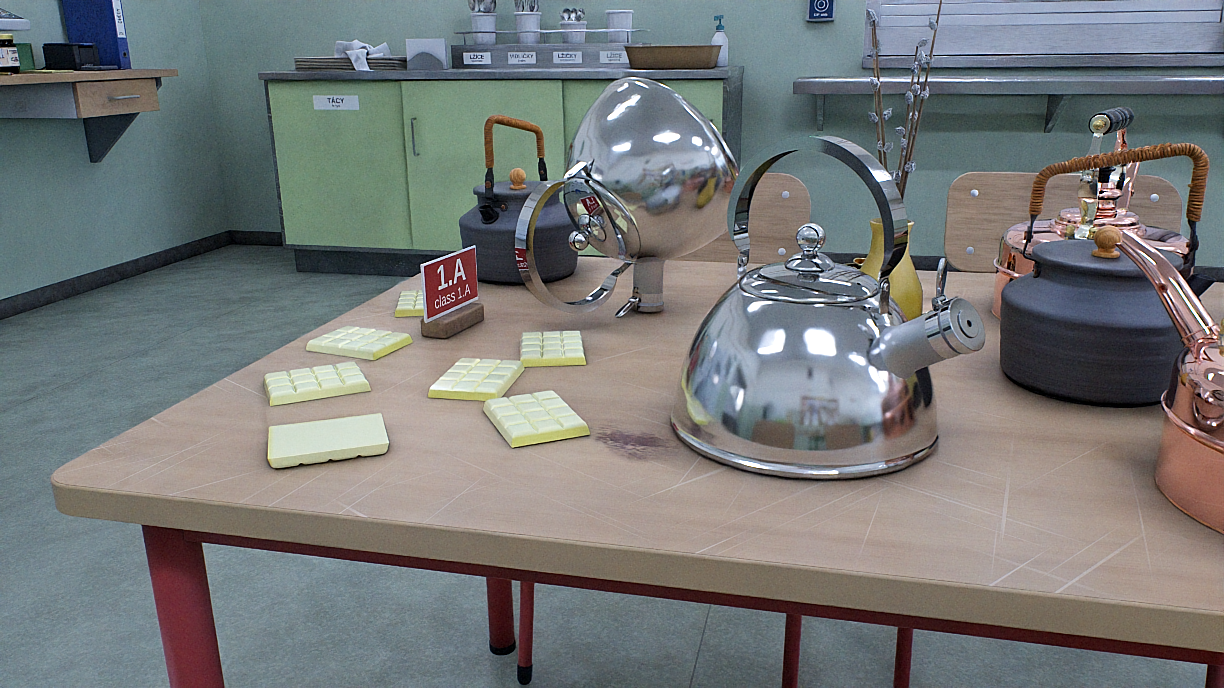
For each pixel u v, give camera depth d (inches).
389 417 31.05
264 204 182.59
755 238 59.95
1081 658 59.04
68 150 146.35
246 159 180.65
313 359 36.90
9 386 109.03
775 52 153.01
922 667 58.37
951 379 33.93
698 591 25.03
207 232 179.69
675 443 28.78
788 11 150.76
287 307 140.79
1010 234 40.47
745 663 58.94
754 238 59.97
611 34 152.67
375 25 167.08
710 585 22.65
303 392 32.52
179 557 28.69
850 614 24.20
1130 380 30.59
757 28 152.58
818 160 156.40
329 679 57.89
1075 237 38.06
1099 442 28.50
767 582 22.27
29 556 72.36
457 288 40.55
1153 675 57.39
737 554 22.50
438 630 62.62
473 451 28.38
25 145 138.61
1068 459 27.37
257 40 173.03
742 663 58.94
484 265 47.69
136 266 161.63
